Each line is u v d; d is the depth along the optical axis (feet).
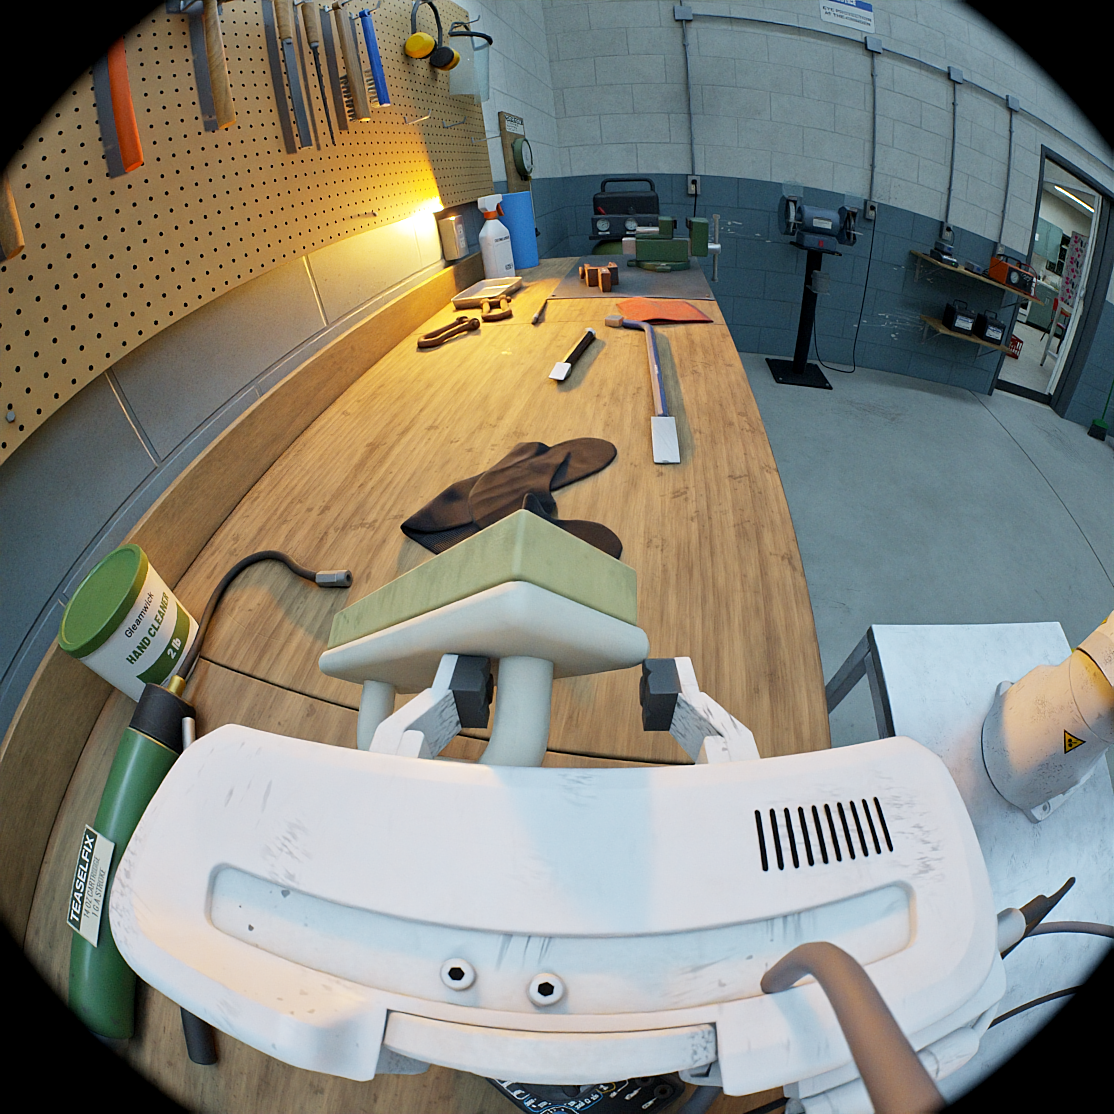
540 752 0.413
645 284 3.304
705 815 0.257
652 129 6.012
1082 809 0.708
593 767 0.857
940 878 0.174
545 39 4.706
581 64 5.135
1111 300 4.178
